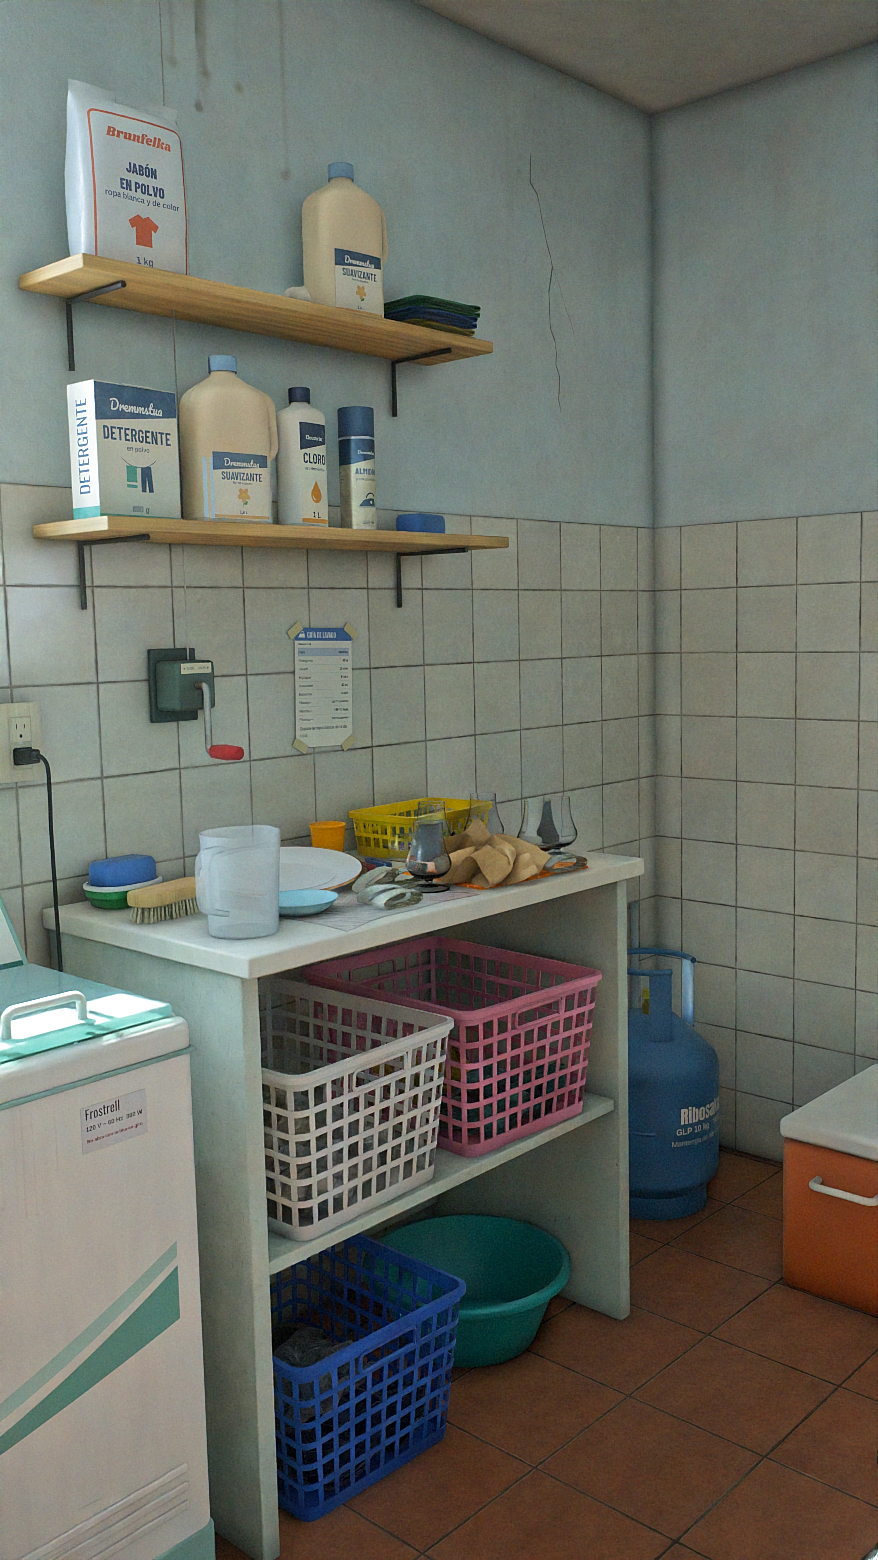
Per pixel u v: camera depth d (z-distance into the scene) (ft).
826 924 9.818
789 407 9.639
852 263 9.220
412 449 8.458
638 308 10.185
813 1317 7.992
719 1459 6.659
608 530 10.042
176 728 7.219
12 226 6.363
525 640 9.386
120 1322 5.253
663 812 10.693
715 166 9.853
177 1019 5.404
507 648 9.245
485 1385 7.356
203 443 6.710
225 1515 6.132
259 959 5.609
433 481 8.618
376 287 7.535
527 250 9.178
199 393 6.698
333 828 7.671
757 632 9.972
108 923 6.293
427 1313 6.593
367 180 8.039
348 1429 6.825
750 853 10.192
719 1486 6.451
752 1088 10.379
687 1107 9.204
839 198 9.238
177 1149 5.411
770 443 9.767
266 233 7.495
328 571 7.971
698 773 10.437
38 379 6.509
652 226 10.259
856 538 9.377
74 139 6.242
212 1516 6.206
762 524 9.859
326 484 7.349
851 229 9.202
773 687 9.926
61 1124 5.003
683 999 9.739
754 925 10.229
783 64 9.286
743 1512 6.259
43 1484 5.036
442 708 8.787
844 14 8.539
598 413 9.886
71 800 6.766
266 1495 5.949
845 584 9.465
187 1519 5.560
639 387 10.255
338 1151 6.696
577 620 9.821
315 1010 7.780
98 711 6.853
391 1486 6.508
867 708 9.442
